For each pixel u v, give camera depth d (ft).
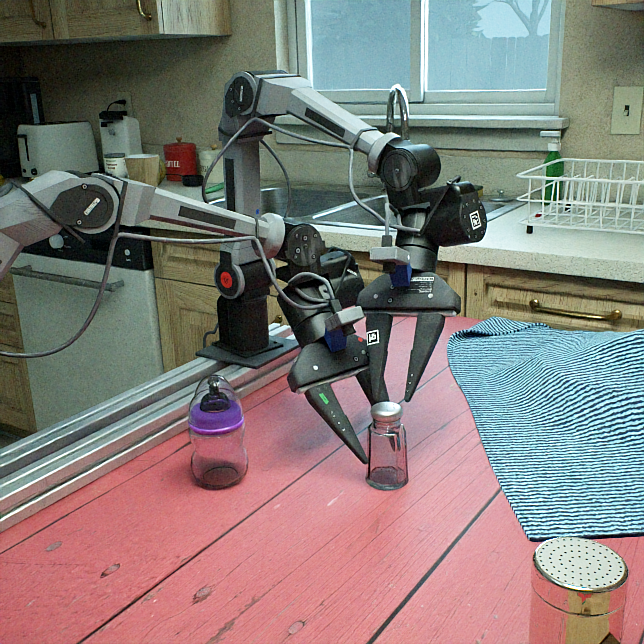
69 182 2.639
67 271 7.715
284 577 2.589
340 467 3.275
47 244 7.743
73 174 2.771
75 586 2.581
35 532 2.890
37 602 2.511
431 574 2.580
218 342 4.303
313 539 2.789
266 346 4.205
